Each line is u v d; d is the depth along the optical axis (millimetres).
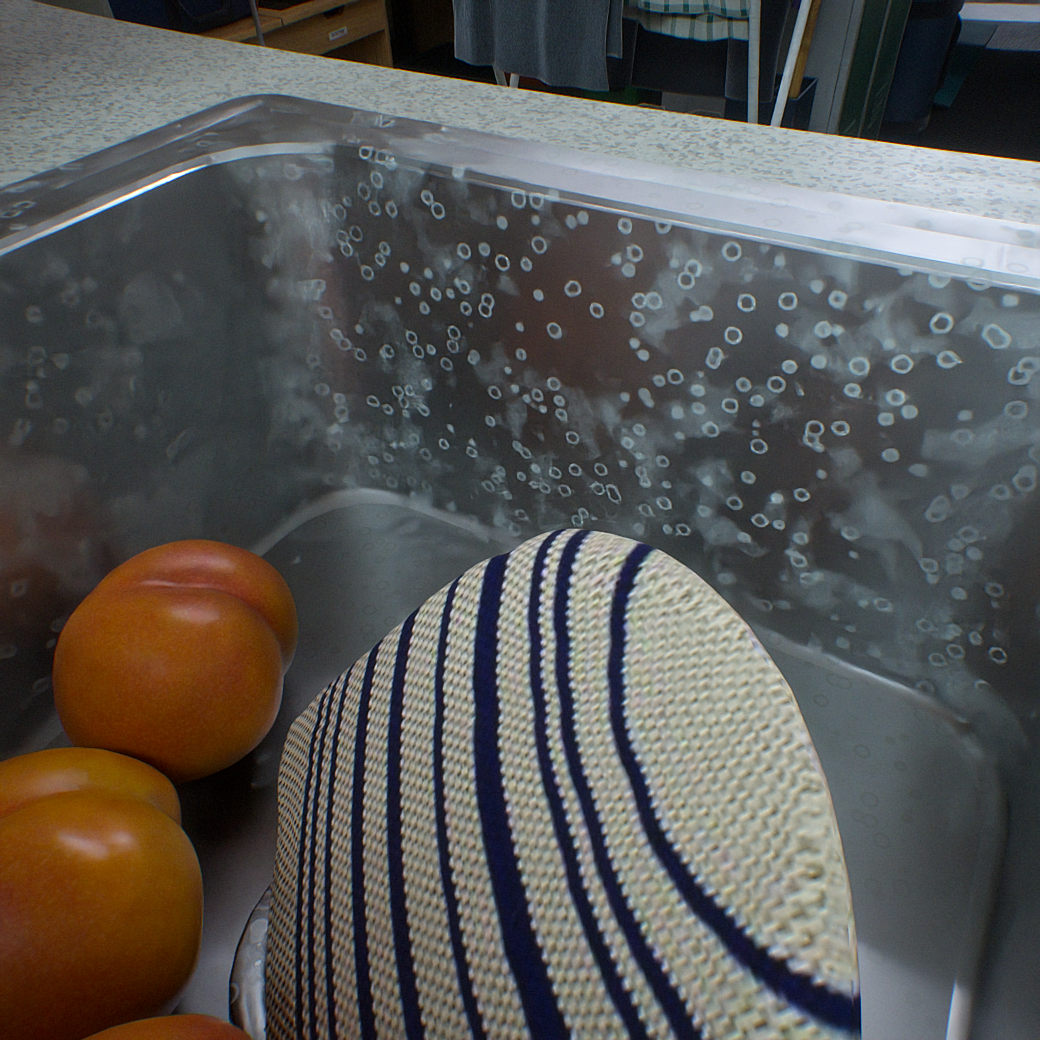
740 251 288
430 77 419
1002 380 270
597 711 184
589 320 333
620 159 327
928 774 326
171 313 349
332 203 363
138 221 326
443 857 203
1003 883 287
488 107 386
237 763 337
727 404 323
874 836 309
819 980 136
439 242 349
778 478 330
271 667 307
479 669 218
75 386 322
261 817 320
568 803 182
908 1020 266
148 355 345
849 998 134
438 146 346
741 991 142
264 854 310
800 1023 135
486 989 180
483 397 384
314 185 360
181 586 309
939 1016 267
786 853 146
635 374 336
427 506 443
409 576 408
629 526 382
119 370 336
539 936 174
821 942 138
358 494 451
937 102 3027
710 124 362
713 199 301
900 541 319
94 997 222
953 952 280
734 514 349
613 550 202
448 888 198
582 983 163
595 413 356
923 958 279
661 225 297
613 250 311
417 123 361
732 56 1597
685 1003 148
